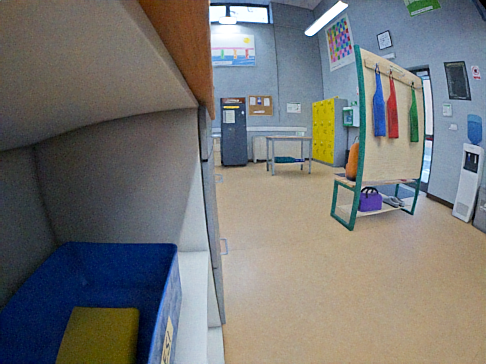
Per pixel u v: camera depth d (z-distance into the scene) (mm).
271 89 4749
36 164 361
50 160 369
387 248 1121
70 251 307
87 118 278
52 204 408
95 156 394
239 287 967
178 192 451
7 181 236
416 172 1397
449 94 1200
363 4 2019
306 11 3939
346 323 640
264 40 4252
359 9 2221
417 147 1311
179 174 438
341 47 3437
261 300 866
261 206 2114
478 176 870
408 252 1008
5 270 180
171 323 223
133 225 462
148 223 466
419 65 1573
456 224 1131
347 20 2773
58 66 68
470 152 993
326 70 4433
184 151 423
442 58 1035
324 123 4453
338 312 715
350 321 644
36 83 69
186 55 151
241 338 650
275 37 4239
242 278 1038
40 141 343
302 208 2003
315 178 3291
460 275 556
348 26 2849
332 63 4042
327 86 4604
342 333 593
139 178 428
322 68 4603
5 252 198
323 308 760
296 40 4305
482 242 662
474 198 955
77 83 111
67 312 227
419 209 1667
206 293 355
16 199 273
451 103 1222
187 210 467
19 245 263
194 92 318
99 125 372
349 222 1456
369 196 1529
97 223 447
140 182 431
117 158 405
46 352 112
